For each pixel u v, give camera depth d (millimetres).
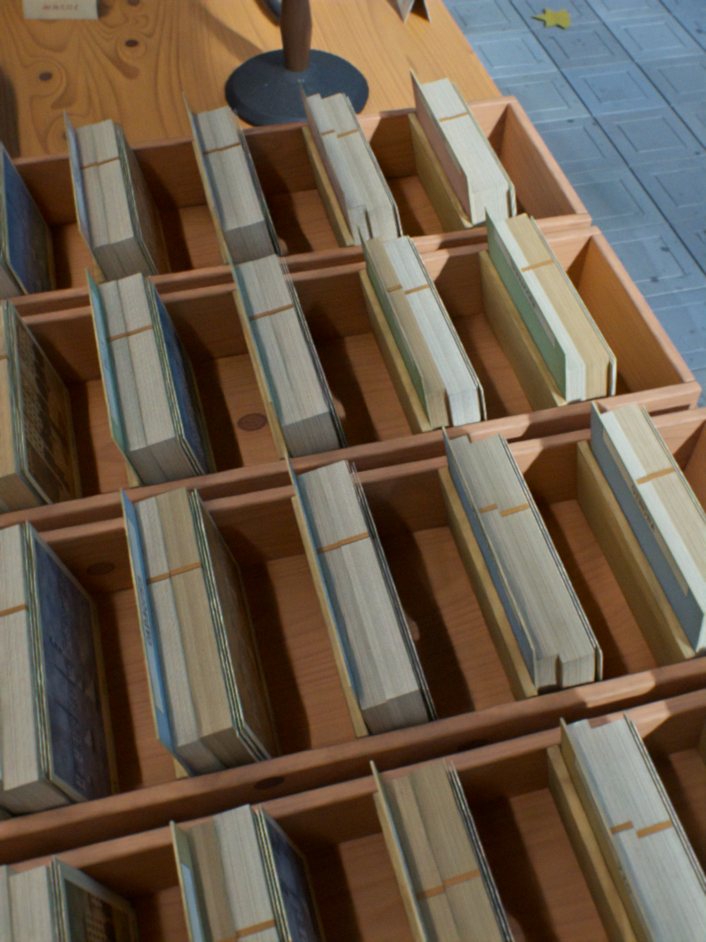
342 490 548
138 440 567
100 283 688
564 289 650
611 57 2526
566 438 611
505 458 563
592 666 502
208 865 426
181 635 494
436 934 411
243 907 416
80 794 477
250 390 713
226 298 688
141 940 489
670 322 1937
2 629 493
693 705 505
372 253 671
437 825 439
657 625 557
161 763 545
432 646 592
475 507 524
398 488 600
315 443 600
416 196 853
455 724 497
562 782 479
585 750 461
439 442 609
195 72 978
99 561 582
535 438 632
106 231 676
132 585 608
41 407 626
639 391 704
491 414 704
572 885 510
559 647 494
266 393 627
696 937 412
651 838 437
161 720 456
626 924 440
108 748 539
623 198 2171
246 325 664
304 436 589
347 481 551
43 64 982
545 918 500
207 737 464
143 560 520
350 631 496
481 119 841
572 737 466
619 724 468
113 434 549
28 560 521
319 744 554
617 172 2228
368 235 722
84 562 579
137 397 586
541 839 524
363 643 492
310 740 555
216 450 679
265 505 580
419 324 631
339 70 951
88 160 726
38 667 482
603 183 2202
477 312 763
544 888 509
